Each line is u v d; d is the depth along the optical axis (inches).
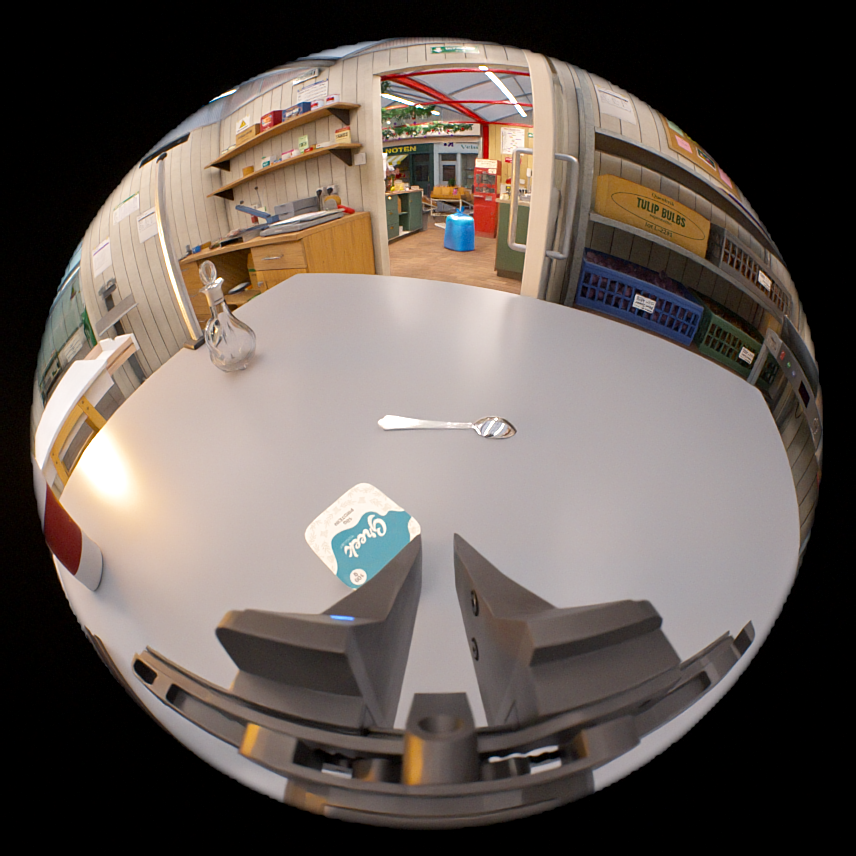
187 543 8.97
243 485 10.96
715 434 12.26
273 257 53.19
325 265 59.68
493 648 2.40
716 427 12.64
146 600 6.91
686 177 21.73
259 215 55.60
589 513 9.91
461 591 3.79
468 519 10.05
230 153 50.37
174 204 53.89
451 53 22.17
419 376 15.36
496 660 2.29
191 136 35.56
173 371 17.57
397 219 164.20
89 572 5.82
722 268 26.64
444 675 6.61
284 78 29.45
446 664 6.84
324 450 12.19
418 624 7.69
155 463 11.62
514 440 12.38
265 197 69.49
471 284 114.79
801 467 19.42
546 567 8.71
